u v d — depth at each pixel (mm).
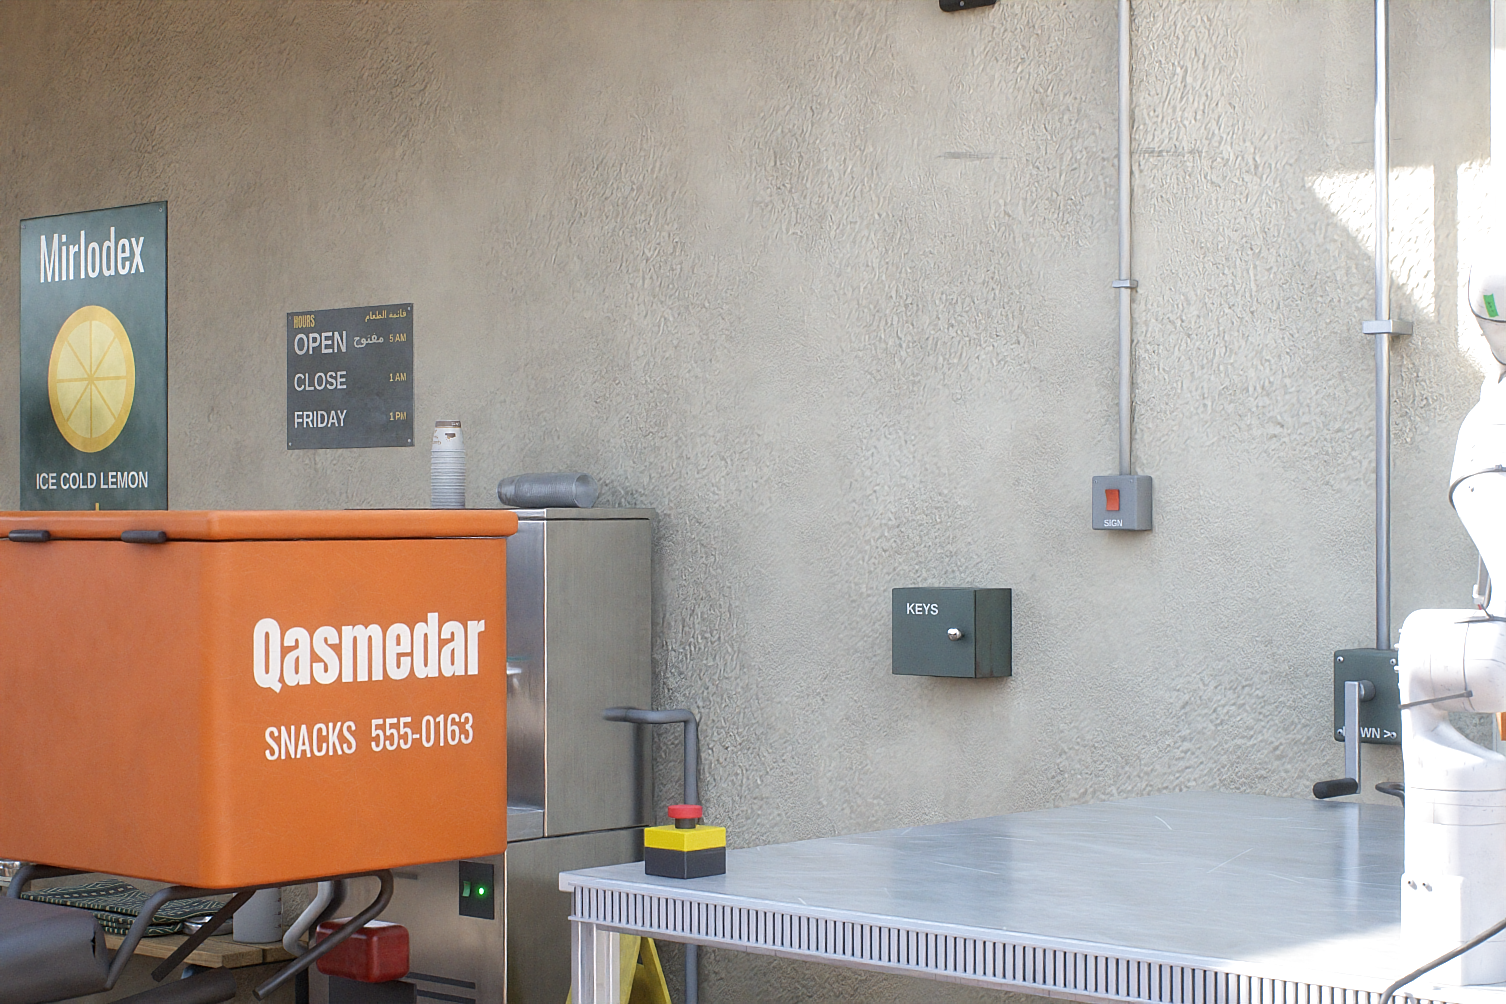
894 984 4927
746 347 5164
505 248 5606
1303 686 4368
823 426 5037
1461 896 2450
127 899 6163
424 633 3310
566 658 5078
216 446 6251
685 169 5269
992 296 4779
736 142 5180
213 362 6258
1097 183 4631
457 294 5704
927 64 4874
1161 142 4545
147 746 3163
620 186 5386
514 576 5092
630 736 5201
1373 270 4283
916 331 4892
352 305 5930
